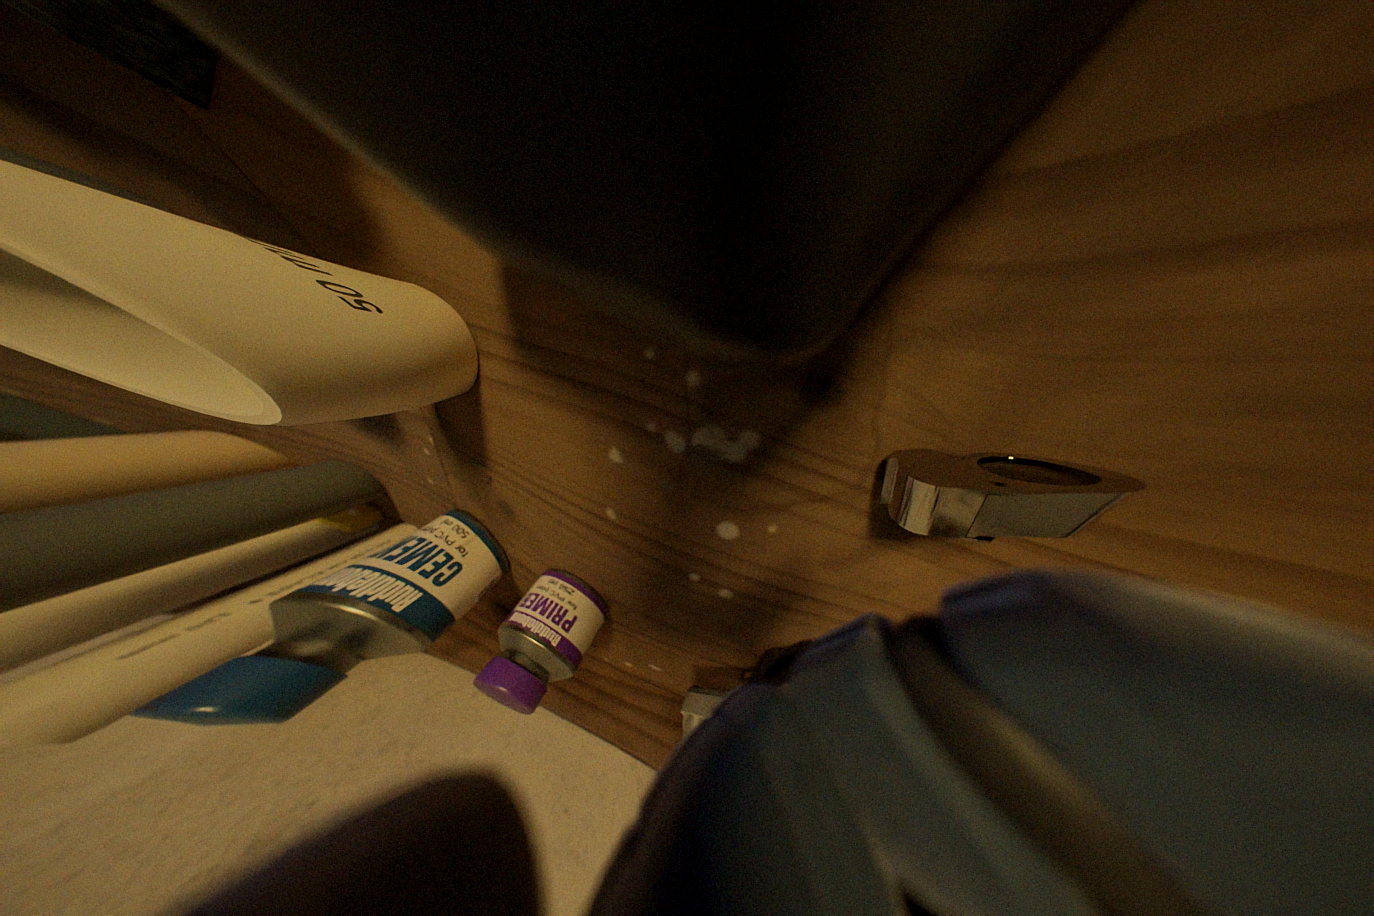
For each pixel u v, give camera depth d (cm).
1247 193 7.0
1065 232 7.3
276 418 10.7
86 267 8.6
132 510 21.9
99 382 26.1
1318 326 7.7
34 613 25.7
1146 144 6.8
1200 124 6.7
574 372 13.6
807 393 11.2
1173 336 7.9
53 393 28.2
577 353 13.1
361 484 26.5
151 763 28.5
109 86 13.3
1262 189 7.0
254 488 23.7
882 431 10.9
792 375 11.0
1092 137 6.8
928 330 8.6
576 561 21.8
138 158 14.5
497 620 34.5
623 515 17.3
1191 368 8.1
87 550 21.1
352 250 13.7
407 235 12.4
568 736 28.8
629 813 26.4
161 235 9.5
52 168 14.6
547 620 18.9
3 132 15.7
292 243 14.6
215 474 26.9
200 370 11.8
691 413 13.0
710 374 11.9
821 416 11.4
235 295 9.5
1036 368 8.4
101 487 25.1
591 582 22.8
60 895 25.7
